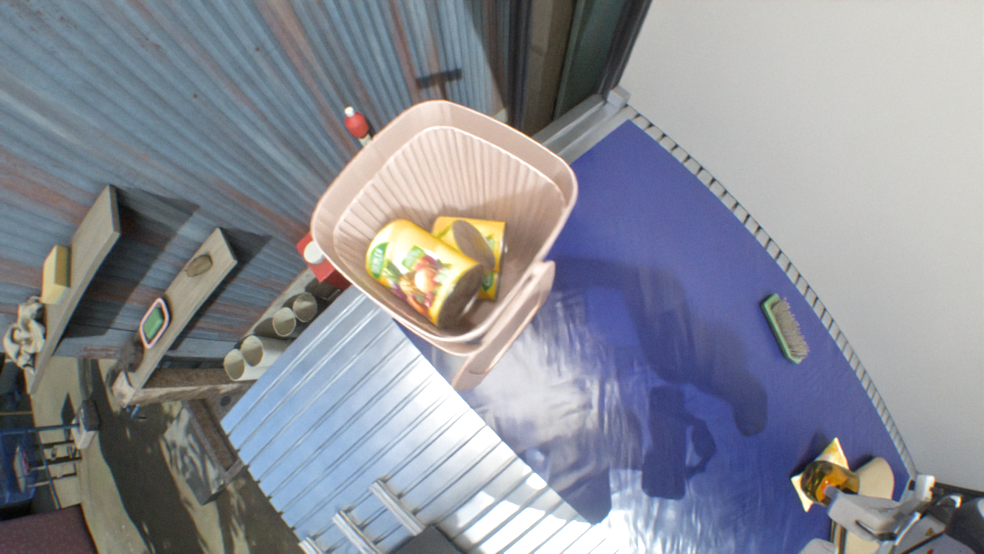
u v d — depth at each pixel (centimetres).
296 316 99.5
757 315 53.0
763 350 51.3
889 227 31.2
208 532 102.1
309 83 55.6
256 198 66.6
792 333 48.7
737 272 55.1
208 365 109.8
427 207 42.0
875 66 20.2
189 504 105.1
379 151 27.8
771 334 52.1
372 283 28.2
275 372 50.5
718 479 45.8
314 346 53.0
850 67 23.3
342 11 47.1
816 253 48.4
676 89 51.6
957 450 27.9
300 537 43.0
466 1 65.4
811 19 23.3
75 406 111.6
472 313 52.8
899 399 42.2
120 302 46.8
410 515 44.4
